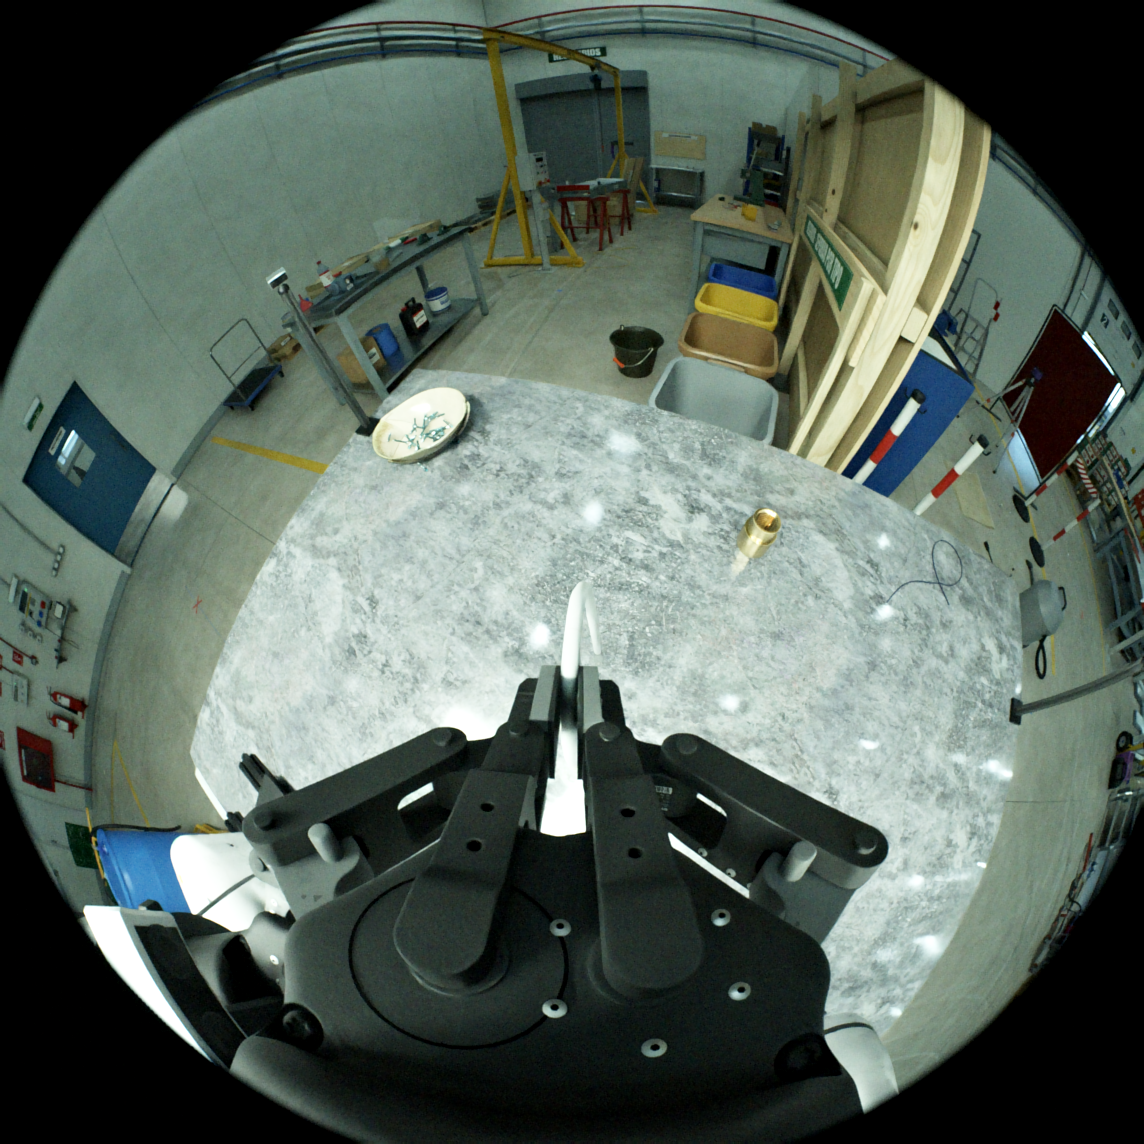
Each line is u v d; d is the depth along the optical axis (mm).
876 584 555
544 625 580
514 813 53
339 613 617
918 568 557
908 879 311
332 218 2558
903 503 1547
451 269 3360
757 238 1538
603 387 2002
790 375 1934
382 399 2035
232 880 211
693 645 548
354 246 3211
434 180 3465
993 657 447
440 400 780
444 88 1765
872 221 567
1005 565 1305
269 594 652
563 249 3292
